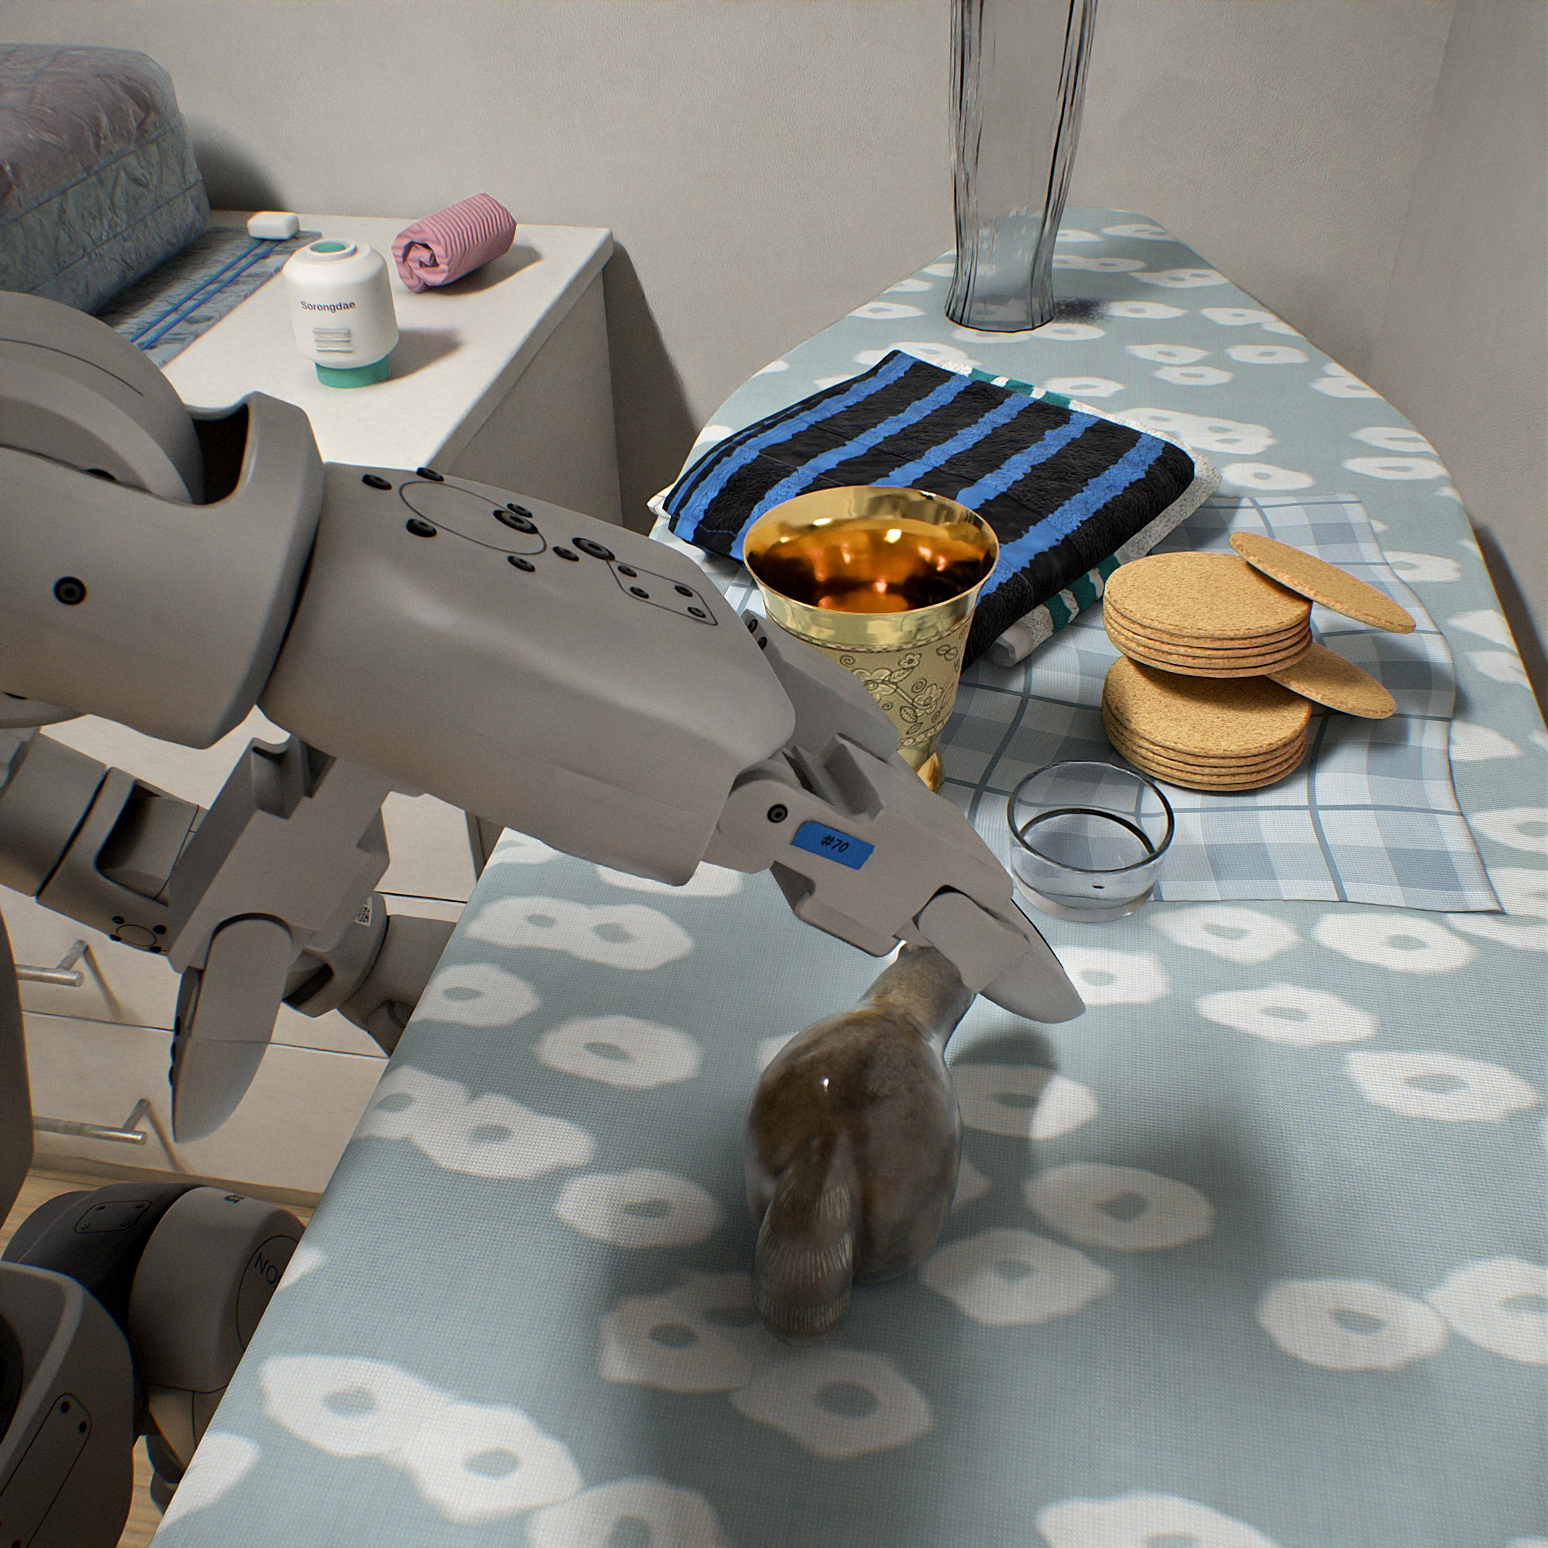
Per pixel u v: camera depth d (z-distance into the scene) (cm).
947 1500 35.9
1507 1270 40.6
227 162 130.5
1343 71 111.5
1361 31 109.8
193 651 22.4
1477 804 56.0
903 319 93.9
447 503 25.9
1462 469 94.6
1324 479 76.5
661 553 29.4
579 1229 42.0
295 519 22.8
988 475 66.7
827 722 32.0
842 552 55.2
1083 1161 43.6
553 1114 45.1
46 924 124.7
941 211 122.6
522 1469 36.6
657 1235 41.8
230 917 27.1
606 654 24.1
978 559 52.2
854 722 32.2
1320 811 55.7
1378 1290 40.1
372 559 23.5
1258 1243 41.3
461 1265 41.1
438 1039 47.6
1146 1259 41.0
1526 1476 36.2
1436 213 107.4
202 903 26.5
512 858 54.3
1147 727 56.2
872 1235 37.7
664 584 27.5
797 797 25.6
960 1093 45.6
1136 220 108.0
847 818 26.3
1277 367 87.5
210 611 22.2
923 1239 39.0
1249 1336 39.1
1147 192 118.9
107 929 60.1
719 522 66.8
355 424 97.1
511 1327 39.6
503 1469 36.6
